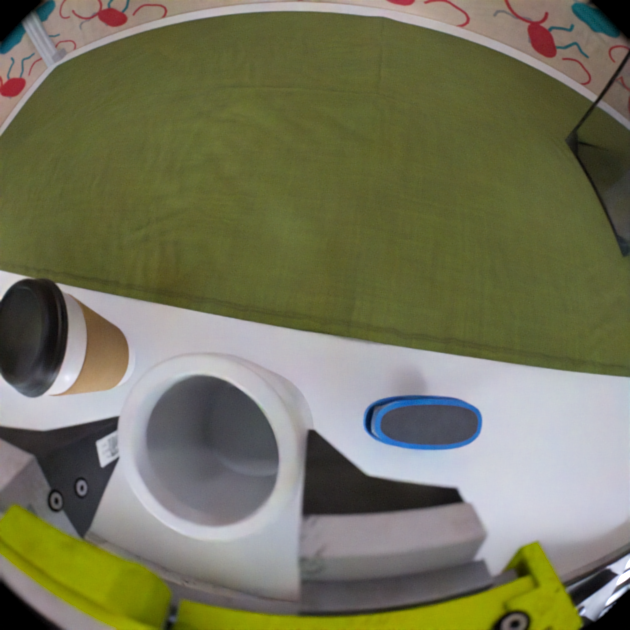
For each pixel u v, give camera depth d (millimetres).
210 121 268
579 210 247
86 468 82
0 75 236
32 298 119
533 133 269
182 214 243
